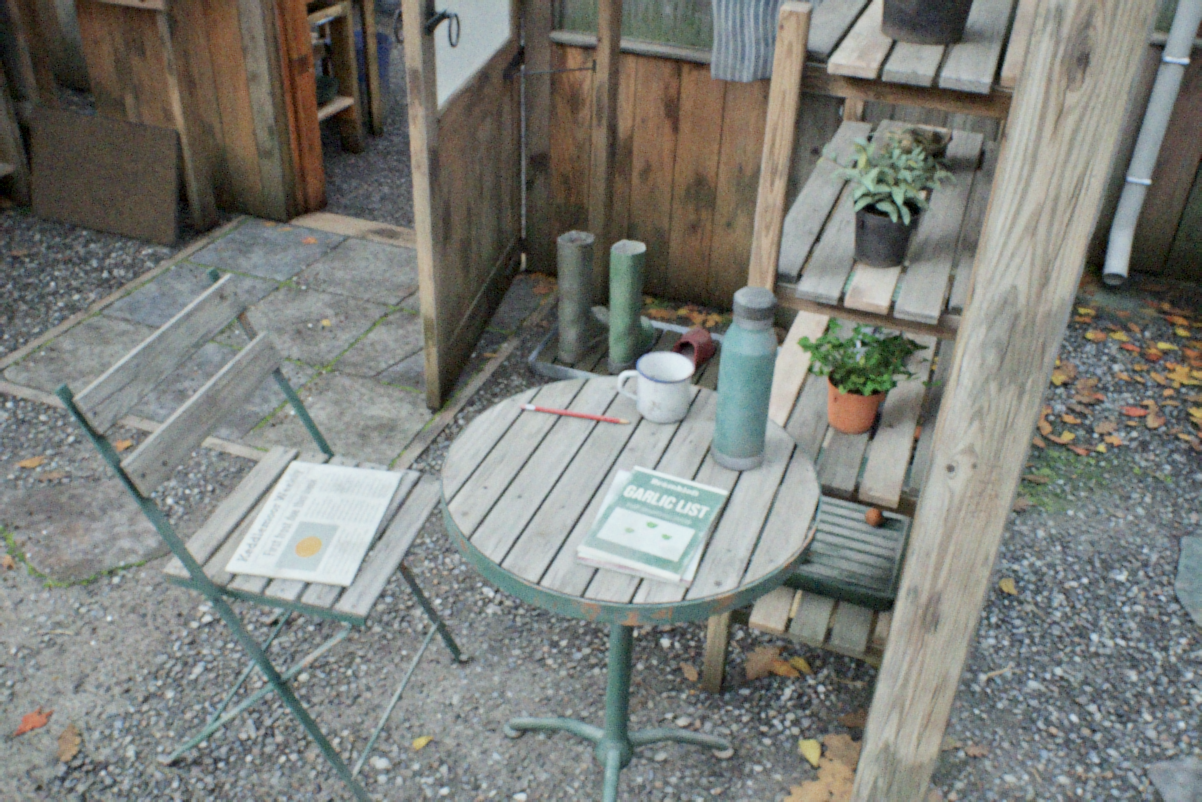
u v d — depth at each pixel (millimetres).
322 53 5122
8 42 3822
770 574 1432
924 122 2883
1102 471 2864
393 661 2225
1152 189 3713
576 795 1973
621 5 3019
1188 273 3807
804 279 1698
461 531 1482
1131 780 2038
